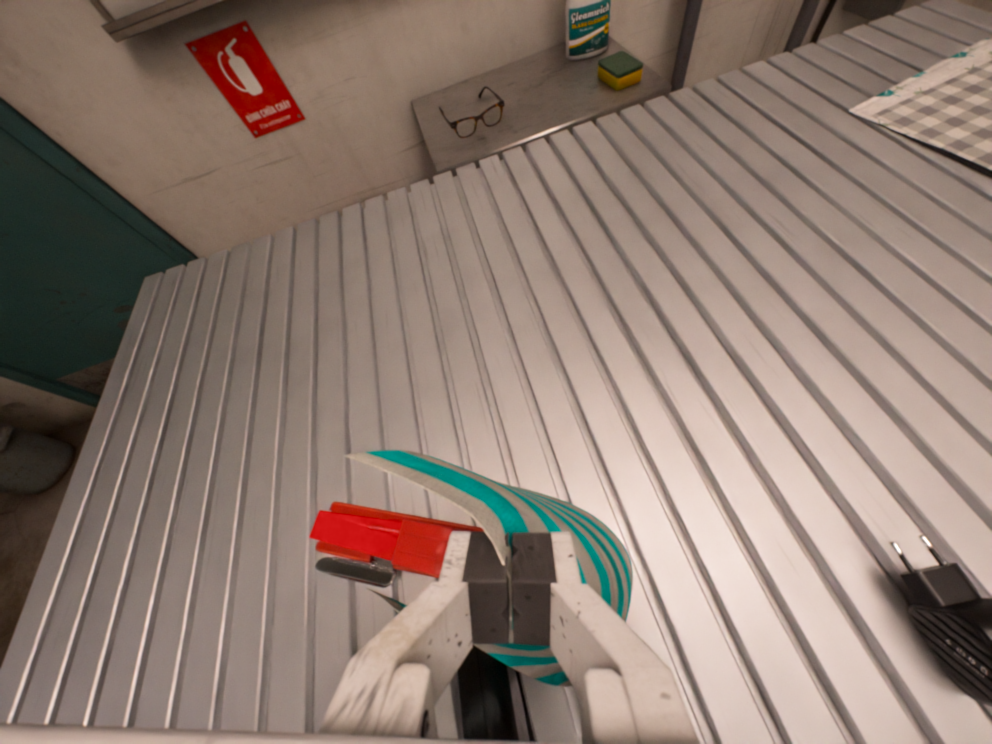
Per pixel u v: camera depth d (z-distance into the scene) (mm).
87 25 732
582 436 339
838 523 271
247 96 887
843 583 254
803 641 247
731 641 260
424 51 912
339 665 289
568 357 382
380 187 1159
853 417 303
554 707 252
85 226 1018
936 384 303
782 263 386
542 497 258
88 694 315
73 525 402
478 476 132
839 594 257
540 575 74
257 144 974
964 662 209
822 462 292
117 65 788
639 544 289
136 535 384
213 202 1061
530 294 448
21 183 903
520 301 431
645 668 55
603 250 444
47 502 1478
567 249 456
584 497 313
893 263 362
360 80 923
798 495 284
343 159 1063
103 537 389
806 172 440
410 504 340
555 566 77
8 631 1245
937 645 223
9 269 1054
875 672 231
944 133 424
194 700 297
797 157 455
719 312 373
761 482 304
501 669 234
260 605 323
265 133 957
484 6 874
